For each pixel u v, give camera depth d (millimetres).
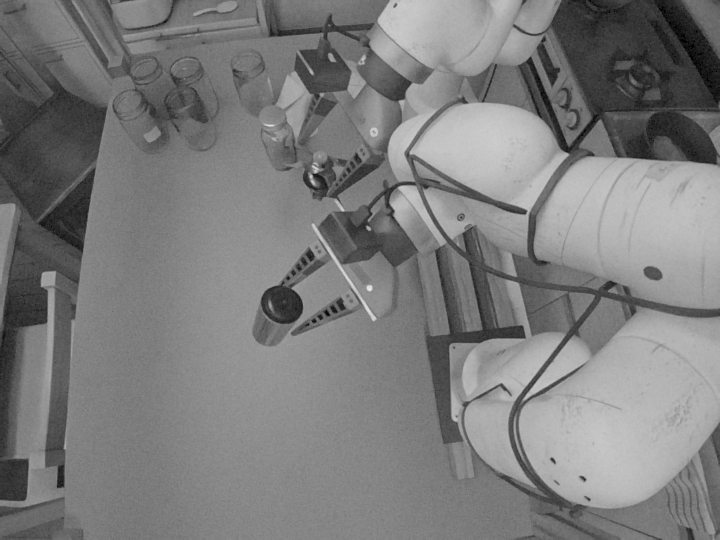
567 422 212
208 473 635
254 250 775
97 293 739
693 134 901
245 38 1639
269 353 707
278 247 778
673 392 194
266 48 964
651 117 893
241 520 611
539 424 232
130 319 723
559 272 1249
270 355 706
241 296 743
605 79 1037
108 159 846
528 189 267
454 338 686
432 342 683
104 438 648
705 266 179
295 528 609
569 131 1121
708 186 177
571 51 1071
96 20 822
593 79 1035
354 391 687
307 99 854
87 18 804
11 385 1056
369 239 343
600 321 1057
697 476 688
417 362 706
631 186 207
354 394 686
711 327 196
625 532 970
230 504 620
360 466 645
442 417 640
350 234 328
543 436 226
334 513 619
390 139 381
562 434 213
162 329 718
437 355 675
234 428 662
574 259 248
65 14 1387
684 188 183
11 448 995
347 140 868
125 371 690
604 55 1071
